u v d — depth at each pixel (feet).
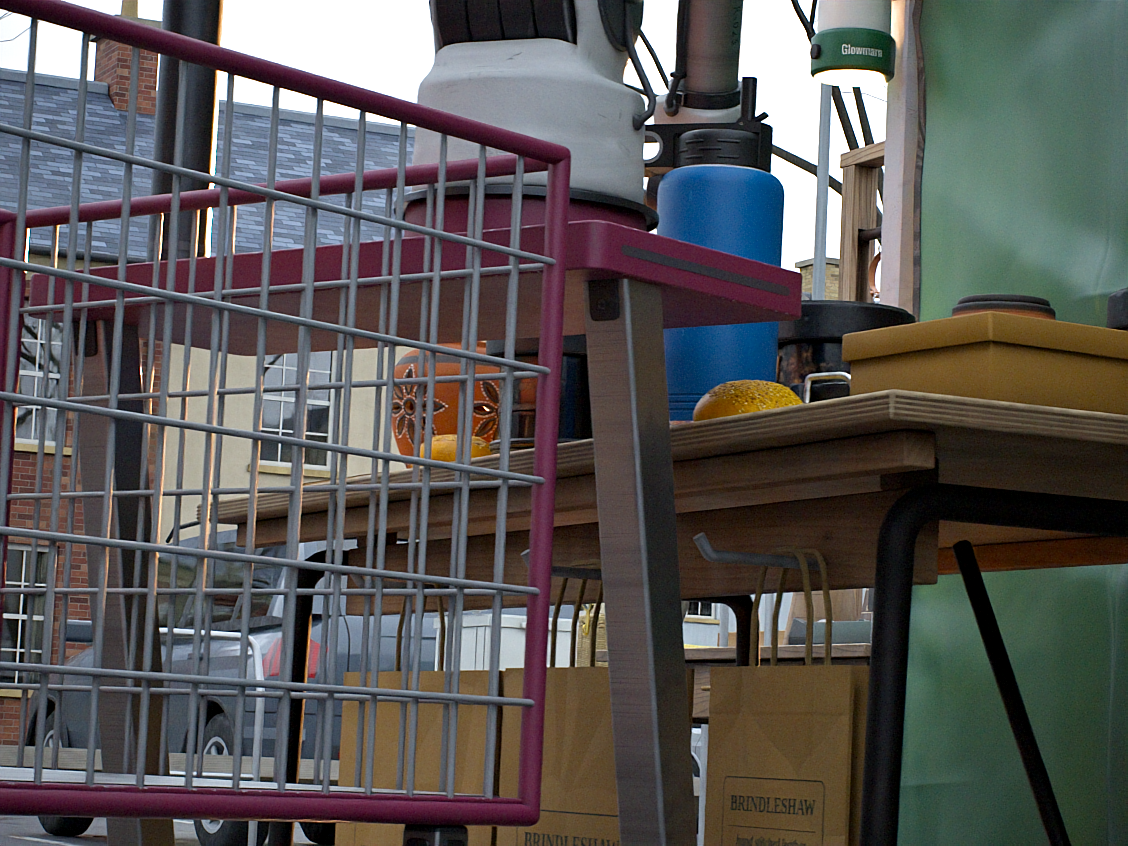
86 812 4.957
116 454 7.102
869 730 6.061
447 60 6.571
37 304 7.044
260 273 6.591
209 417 5.225
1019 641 9.586
